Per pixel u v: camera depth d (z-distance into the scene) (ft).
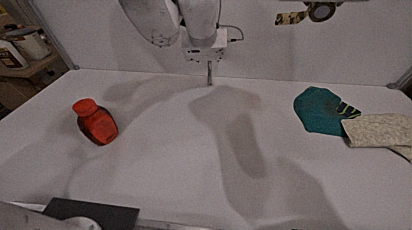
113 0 1.768
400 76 1.994
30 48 2.616
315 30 1.748
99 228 0.919
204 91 2.047
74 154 1.420
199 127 1.631
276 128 1.618
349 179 1.256
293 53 1.946
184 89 2.078
